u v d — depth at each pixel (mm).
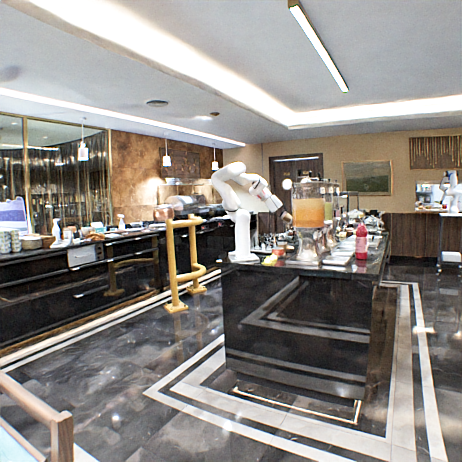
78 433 1516
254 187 2168
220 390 1950
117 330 2915
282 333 1813
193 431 1560
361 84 3448
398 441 1390
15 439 599
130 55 2120
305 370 1763
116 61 2140
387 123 4534
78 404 1761
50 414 568
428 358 2123
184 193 5813
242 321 1945
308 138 5973
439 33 2177
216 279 4750
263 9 1928
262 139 6029
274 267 1768
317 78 3294
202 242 4977
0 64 1972
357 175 5582
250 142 6355
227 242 5669
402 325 2742
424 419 1518
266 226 6635
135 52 2160
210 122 4413
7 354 2350
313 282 1684
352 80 3325
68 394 1857
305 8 1913
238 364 2002
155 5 1817
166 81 2661
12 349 2427
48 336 2722
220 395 1894
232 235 5825
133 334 2832
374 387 1858
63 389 1909
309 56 2709
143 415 1687
